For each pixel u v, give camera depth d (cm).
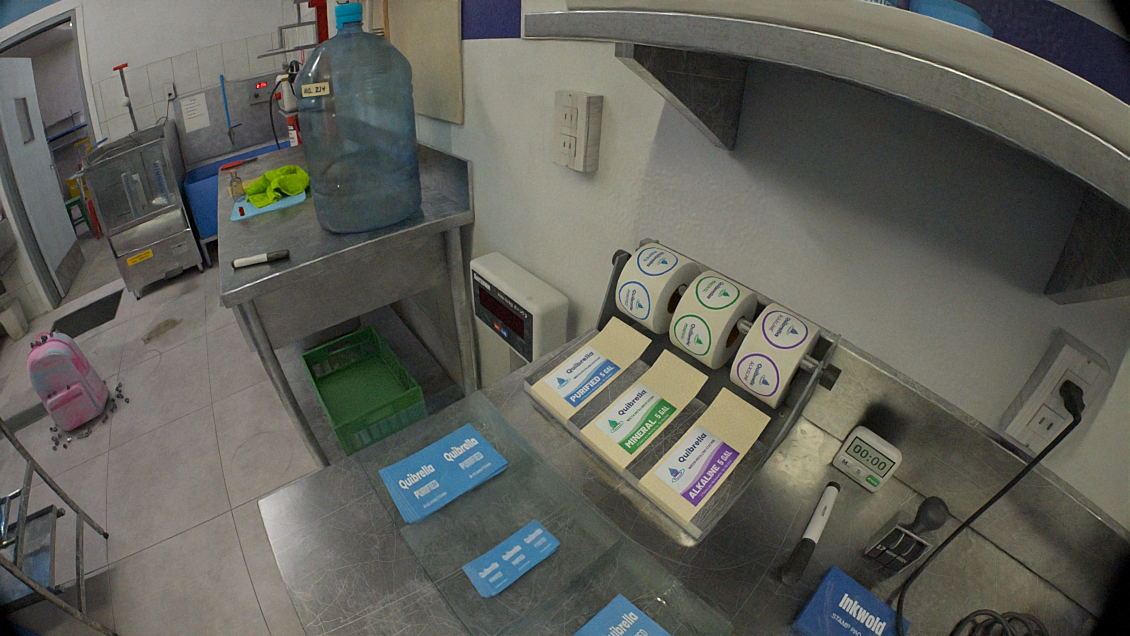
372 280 94.3
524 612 29.7
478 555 34.0
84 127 408.1
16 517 66.5
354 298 93.0
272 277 72.5
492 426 46.9
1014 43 17.8
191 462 119.1
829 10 16.6
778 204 44.3
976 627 20.3
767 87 39.8
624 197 62.7
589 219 70.4
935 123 27.3
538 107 69.7
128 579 74.4
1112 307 16.0
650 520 37.4
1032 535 23.1
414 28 90.4
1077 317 19.6
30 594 36.7
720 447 40.0
